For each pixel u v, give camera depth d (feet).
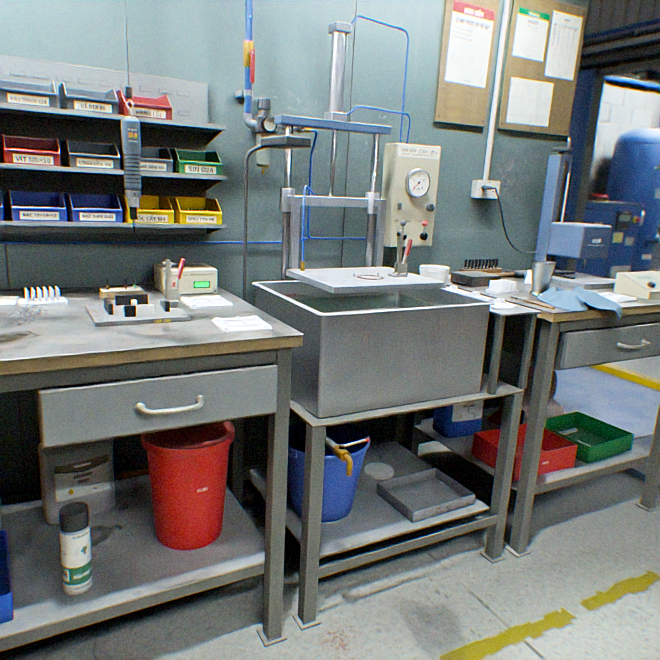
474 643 5.222
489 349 8.773
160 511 5.066
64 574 4.508
